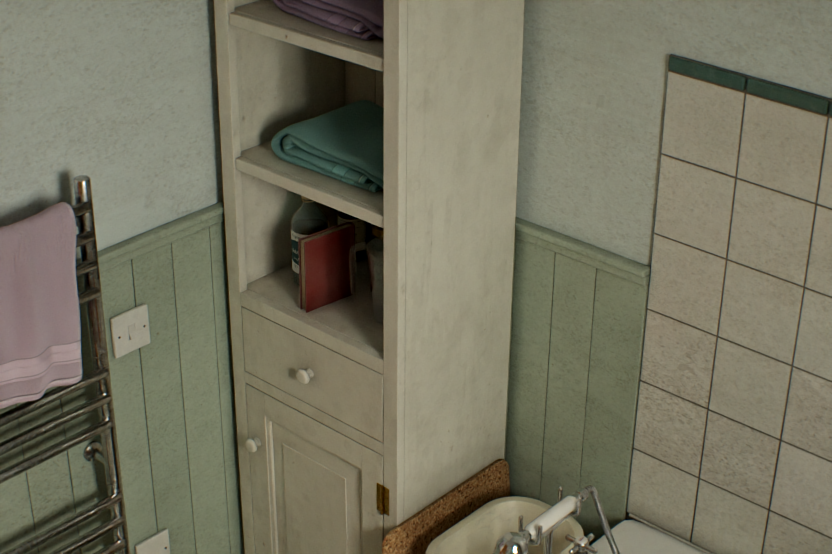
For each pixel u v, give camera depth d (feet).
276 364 9.359
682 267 8.337
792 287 7.863
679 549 8.969
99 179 8.462
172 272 9.100
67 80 8.051
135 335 8.962
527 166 8.924
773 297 7.972
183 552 10.027
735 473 8.584
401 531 9.069
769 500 8.477
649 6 7.906
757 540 8.643
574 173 8.688
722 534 8.820
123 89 8.382
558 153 8.719
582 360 9.107
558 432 9.472
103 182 8.493
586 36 8.272
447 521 9.419
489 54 8.253
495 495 9.771
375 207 8.306
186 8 8.546
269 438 9.726
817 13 7.220
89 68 8.142
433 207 8.312
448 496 9.365
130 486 9.418
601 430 9.202
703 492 8.811
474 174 8.513
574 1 8.243
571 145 8.629
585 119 8.488
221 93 8.789
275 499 9.962
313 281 9.069
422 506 9.233
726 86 7.718
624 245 8.616
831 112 7.312
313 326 8.973
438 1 7.759
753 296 8.063
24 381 8.015
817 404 8.010
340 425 9.120
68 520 8.721
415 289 8.432
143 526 9.633
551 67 8.526
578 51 8.349
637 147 8.300
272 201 9.406
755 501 8.550
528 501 9.388
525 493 9.895
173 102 8.710
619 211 8.553
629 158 8.367
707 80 7.767
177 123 8.790
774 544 8.560
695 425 8.673
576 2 8.236
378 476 9.034
